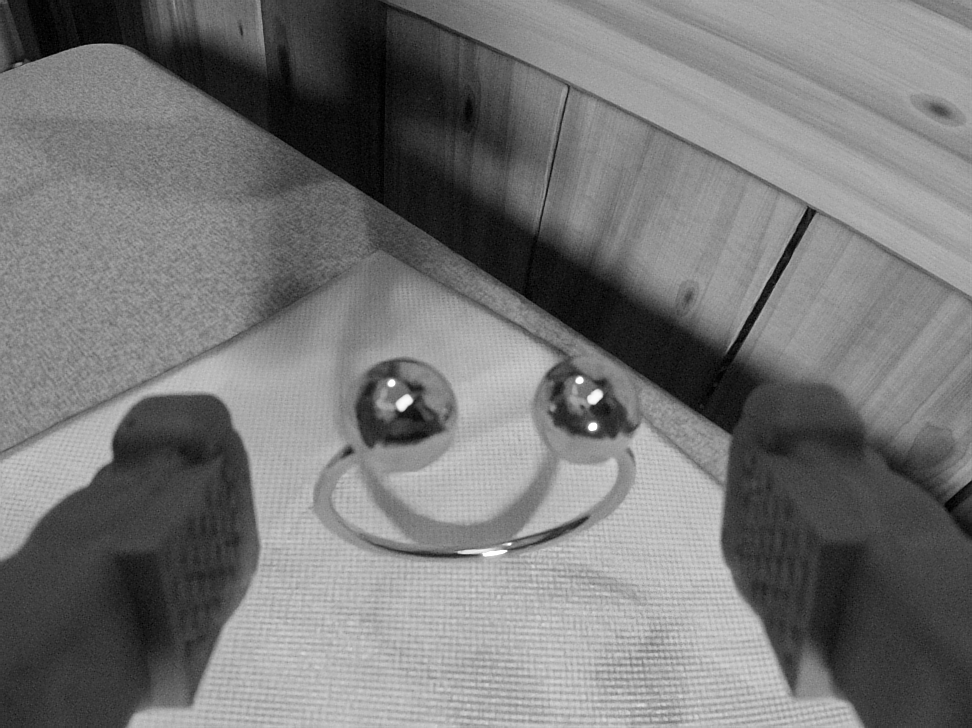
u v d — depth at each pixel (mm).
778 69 230
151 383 181
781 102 236
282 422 179
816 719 140
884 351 299
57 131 263
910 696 53
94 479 89
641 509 174
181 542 73
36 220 223
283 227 234
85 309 198
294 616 145
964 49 185
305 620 144
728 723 139
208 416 93
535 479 176
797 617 69
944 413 293
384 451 106
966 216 212
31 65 301
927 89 200
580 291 415
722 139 261
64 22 741
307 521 161
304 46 463
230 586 91
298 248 228
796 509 73
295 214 240
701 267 346
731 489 98
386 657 141
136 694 65
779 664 73
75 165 247
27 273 205
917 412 303
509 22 297
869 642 60
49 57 308
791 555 74
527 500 172
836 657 67
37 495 154
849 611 65
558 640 148
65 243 217
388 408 104
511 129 381
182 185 245
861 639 62
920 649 52
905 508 74
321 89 478
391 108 439
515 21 294
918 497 76
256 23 486
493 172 409
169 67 617
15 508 151
